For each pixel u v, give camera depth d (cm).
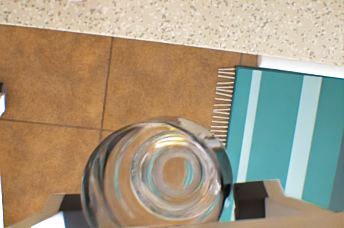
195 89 151.0
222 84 151.5
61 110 148.3
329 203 162.3
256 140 155.5
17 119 147.5
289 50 56.9
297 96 154.0
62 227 19.0
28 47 143.7
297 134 156.4
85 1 53.6
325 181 160.6
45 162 150.9
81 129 150.0
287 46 56.7
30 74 145.3
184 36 55.4
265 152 156.6
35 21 53.5
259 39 56.3
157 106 150.9
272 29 56.2
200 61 149.4
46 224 18.3
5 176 150.6
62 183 152.7
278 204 18.3
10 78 145.0
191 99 151.5
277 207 18.3
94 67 146.8
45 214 18.8
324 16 56.5
